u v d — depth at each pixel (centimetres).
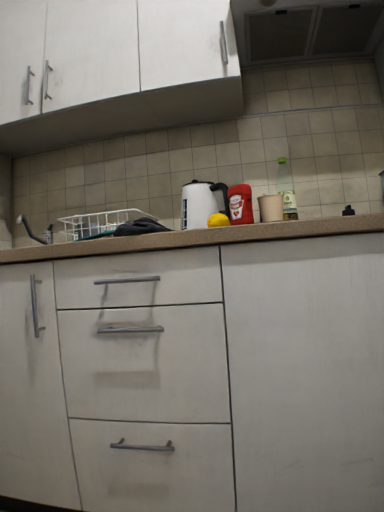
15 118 123.2
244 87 139.3
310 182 133.3
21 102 123.0
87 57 118.2
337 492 74.5
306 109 134.4
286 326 78.5
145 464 83.8
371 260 75.3
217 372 81.1
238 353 80.4
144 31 114.3
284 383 78.1
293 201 117.2
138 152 147.1
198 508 80.8
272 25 111.0
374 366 74.3
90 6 119.2
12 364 91.9
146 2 114.7
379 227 73.3
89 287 87.9
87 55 118.3
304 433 76.7
